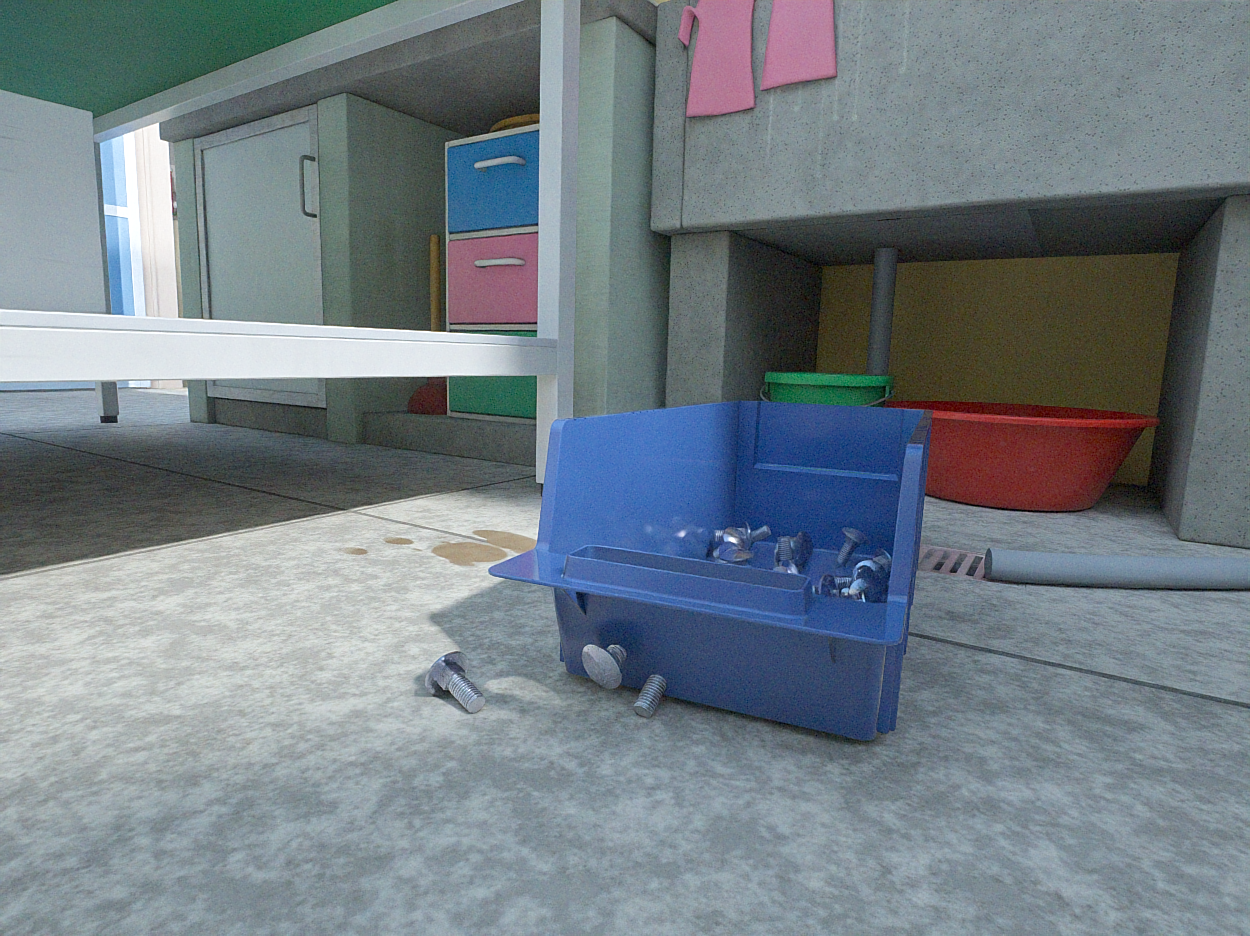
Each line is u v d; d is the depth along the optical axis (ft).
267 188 5.468
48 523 2.698
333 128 4.924
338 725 1.310
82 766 1.152
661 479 1.963
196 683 1.454
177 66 4.536
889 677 1.256
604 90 3.720
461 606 1.947
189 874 0.924
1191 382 3.048
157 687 1.431
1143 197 2.804
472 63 4.302
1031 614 1.998
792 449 2.628
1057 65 2.837
